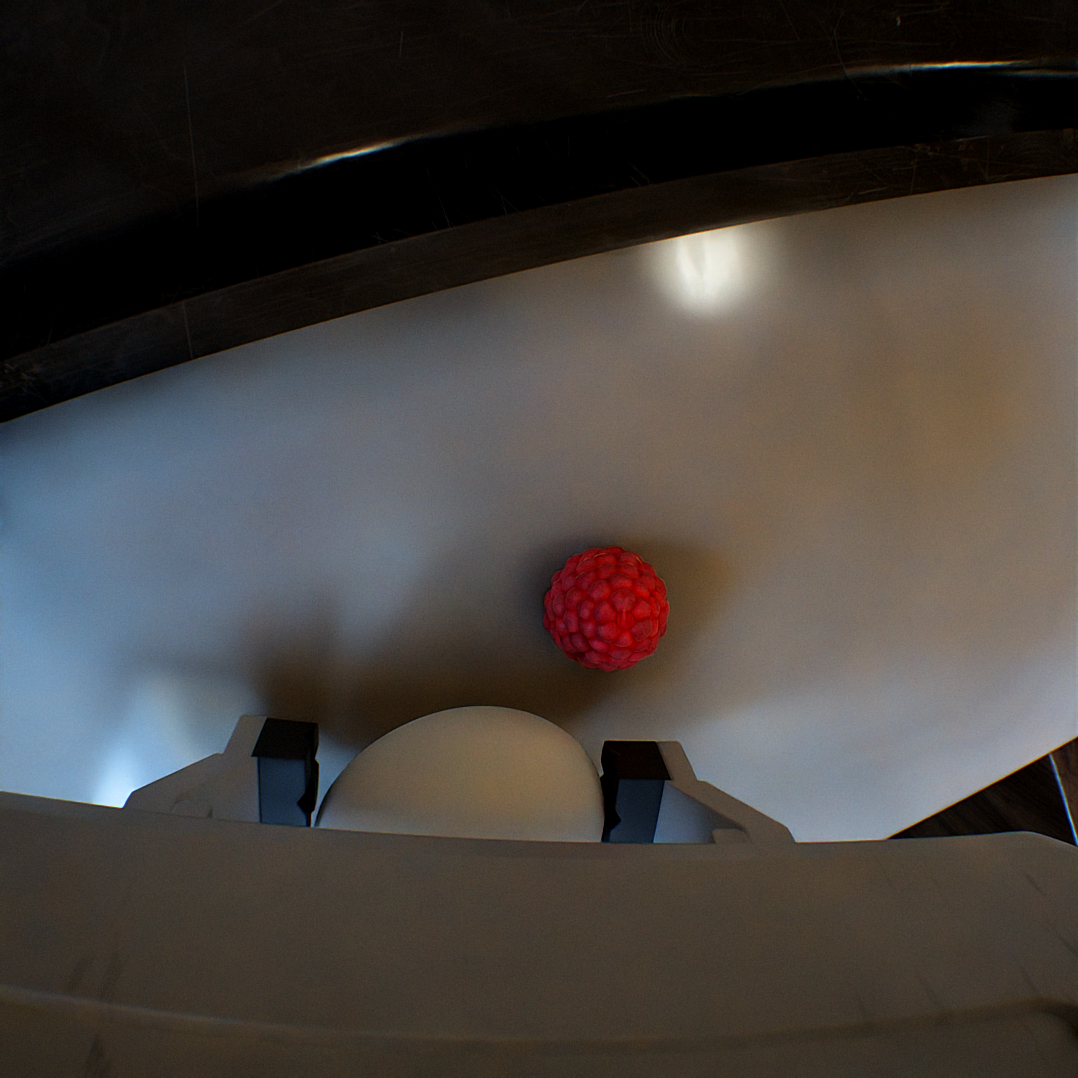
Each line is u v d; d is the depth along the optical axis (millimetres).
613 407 165
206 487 151
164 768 167
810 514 183
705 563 181
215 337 116
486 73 137
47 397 112
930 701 210
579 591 159
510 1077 81
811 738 204
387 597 167
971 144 133
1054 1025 90
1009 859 121
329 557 161
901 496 188
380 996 86
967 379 182
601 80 142
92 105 123
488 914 102
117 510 149
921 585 197
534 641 177
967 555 198
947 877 116
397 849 112
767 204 129
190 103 127
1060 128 136
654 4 139
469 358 156
